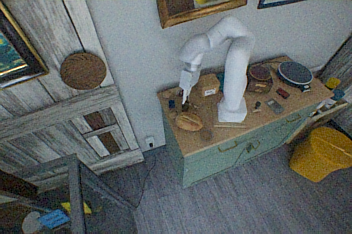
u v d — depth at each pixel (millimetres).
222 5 839
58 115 963
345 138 1324
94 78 879
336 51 1555
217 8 843
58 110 937
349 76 1499
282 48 1263
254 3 903
